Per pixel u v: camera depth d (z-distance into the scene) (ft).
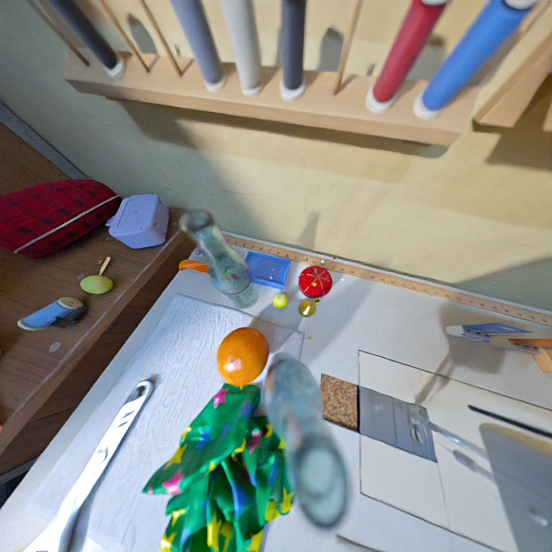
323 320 0.842
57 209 0.744
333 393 0.683
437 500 0.526
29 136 0.908
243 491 0.436
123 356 0.716
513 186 0.527
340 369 0.721
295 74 0.357
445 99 0.327
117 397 0.636
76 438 0.570
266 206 0.935
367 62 0.395
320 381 0.705
